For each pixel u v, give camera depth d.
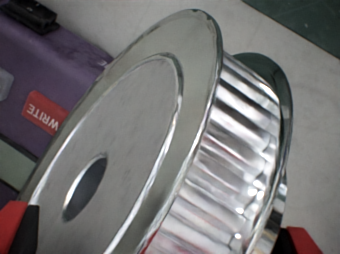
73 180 0.153
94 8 0.373
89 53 0.361
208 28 0.137
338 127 0.348
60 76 0.349
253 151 0.126
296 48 0.344
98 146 0.151
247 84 0.134
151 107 0.139
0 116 0.367
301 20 0.336
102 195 0.136
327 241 0.366
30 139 0.365
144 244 0.112
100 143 0.151
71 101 0.351
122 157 0.138
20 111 0.362
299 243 0.136
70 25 0.381
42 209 0.159
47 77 0.351
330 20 0.332
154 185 0.121
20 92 0.359
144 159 0.129
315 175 0.359
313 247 0.135
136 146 0.135
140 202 0.121
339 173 0.354
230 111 0.126
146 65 0.153
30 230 0.133
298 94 0.350
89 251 0.128
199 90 0.126
